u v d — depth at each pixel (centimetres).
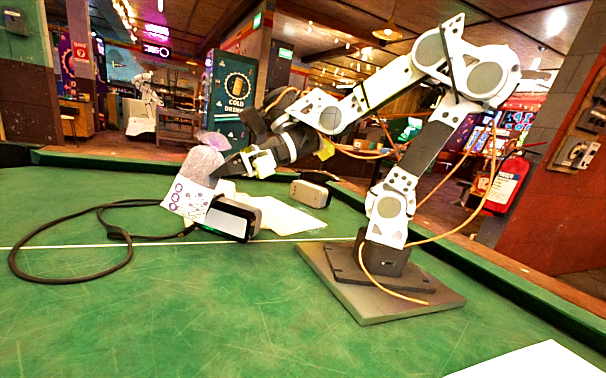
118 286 36.6
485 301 49.3
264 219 67.1
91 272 38.4
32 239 43.4
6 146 78.8
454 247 61.7
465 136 990.9
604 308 45.7
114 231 47.7
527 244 215.3
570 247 251.5
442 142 37.7
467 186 493.6
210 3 511.7
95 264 40.2
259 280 43.5
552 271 260.1
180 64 1032.6
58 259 39.8
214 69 425.0
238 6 458.0
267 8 415.4
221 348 30.1
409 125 870.7
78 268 38.7
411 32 469.9
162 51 994.2
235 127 474.1
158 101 566.6
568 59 160.4
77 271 38.1
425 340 36.9
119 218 55.5
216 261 46.6
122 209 59.9
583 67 154.7
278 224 66.2
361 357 32.3
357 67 818.7
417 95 960.5
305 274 47.5
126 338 29.2
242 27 533.6
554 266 256.6
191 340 30.4
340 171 596.1
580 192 211.6
